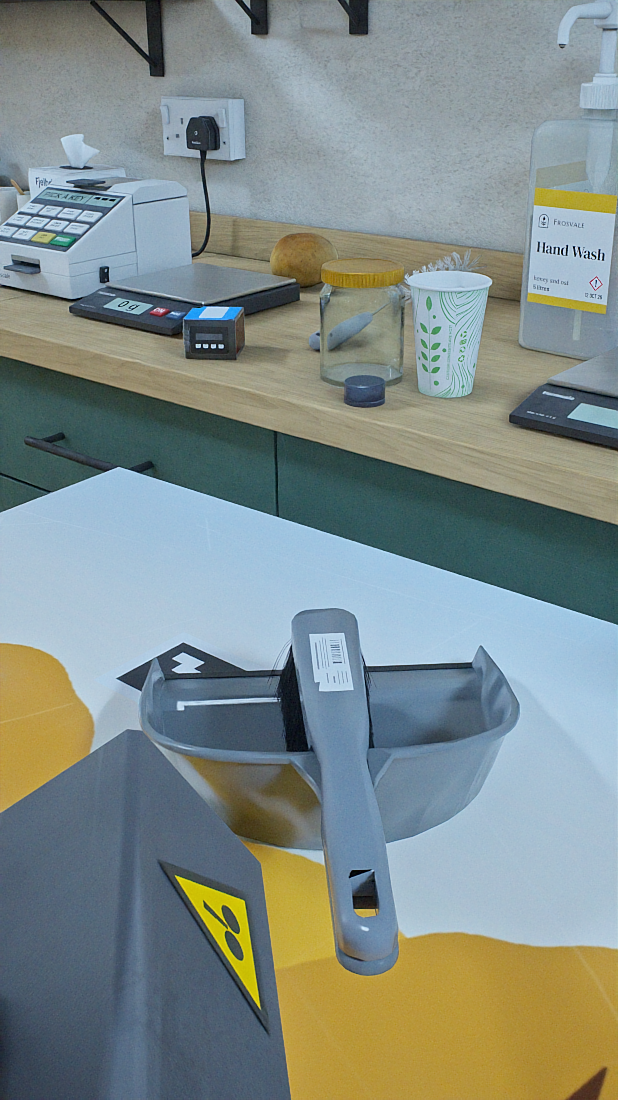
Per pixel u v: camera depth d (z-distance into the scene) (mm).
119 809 140
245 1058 124
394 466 1070
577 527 961
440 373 1090
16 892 138
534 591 1013
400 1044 505
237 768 598
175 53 1733
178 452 1267
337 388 1132
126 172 1889
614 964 547
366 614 872
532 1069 492
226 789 611
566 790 671
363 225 1613
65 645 832
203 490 1261
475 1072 491
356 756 560
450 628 851
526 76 1381
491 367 1197
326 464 1126
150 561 961
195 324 1217
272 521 1036
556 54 1347
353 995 531
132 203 1521
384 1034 510
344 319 1295
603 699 760
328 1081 488
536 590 1011
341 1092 482
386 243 1579
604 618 974
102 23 1811
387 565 950
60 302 1493
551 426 993
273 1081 127
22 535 1012
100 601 895
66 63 1895
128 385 1253
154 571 943
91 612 879
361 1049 503
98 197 1537
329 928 570
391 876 605
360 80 1536
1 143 2076
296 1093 482
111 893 125
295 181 1666
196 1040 117
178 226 1591
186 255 1618
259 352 1258
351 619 702
